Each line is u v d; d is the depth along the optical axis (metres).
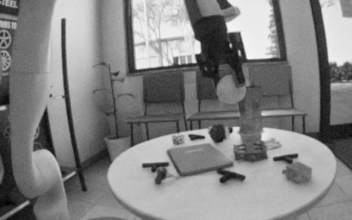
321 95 1.931
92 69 2.163
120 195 0.452
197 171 0.546
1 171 0.846
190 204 0.402
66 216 0.413
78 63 1.926
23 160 0.330
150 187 0.488
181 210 0.383
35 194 0.350
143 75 2.274
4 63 1.070
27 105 0.319
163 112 2.187
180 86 2.032
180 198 0.429
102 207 1.257
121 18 2.239
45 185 0.372
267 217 0.320
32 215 1.059
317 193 0.351
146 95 2.093
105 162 2.112
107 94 2.405
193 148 0.720
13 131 0.324
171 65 2.273
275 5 1.911
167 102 2.167
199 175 0.534
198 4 0.408
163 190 0.470
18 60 0.295
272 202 0.363
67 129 1.740
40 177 0.360
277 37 1.914
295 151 0.599
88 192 1.461
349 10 1.701
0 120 1.039
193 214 0.366
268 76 1.828
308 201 0.334
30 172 0.336
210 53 0.449
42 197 0.412
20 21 0.282
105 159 2.204
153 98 2.081
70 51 1.800
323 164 0.469
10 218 0.958
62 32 1.318
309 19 1.793
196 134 0.944
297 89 1.936
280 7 1.862
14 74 0.299
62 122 1.681
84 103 2.014
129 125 2.395
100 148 2.239
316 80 1.872
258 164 0.554
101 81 2.335
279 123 2.026
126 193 0.462
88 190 1.493
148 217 0.376
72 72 1.837
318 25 1.827
